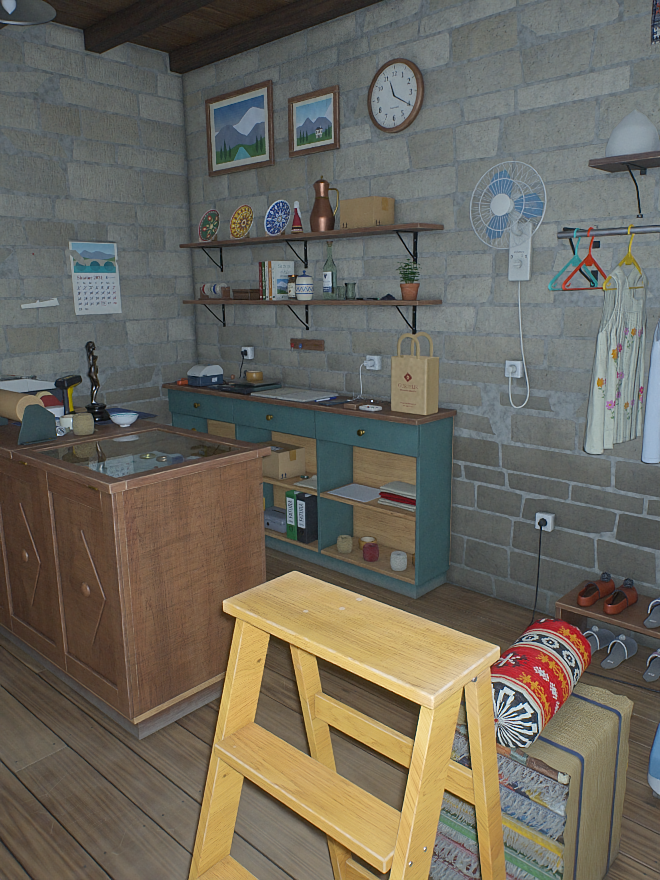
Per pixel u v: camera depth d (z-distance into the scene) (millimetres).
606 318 2398
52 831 1960
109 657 2333
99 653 2380
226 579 2497
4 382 3245
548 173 2853
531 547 3193
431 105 3171
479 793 1117
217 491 2411
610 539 2933
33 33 3645
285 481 3922
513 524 3240
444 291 3286
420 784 955
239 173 4107
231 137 4098
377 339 3605
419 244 3335
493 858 1165
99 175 4012
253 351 4279
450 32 3048
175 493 2282
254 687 1263
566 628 1795
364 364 3590
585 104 2712
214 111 4161
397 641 1070
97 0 3443
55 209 3854
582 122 2730
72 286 3983
